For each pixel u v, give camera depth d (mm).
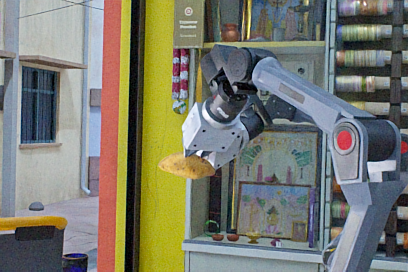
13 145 8442
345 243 850
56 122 10355
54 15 10098
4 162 8432
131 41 2530
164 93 2537
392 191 826
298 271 2371
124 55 2591
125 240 2535
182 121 2514
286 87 950
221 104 1084
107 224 2620
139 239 2572
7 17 8403
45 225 1636
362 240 833
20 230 1606
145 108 2563
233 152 1328
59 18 10247
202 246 2447
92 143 11372
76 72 10837
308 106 911
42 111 9915
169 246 2534
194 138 1142
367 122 834
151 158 2557
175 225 2526
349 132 823
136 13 2569
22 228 1606
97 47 11363
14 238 1612
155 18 2547
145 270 2568
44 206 9798
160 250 2547
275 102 1332
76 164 10936
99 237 2632
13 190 8474
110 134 2613
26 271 1637
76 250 6537
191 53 2496
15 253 1618
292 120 1355
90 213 9190
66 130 10573
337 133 840
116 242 2608
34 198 9707
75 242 6966
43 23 9797
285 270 2387
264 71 993
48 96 10200
